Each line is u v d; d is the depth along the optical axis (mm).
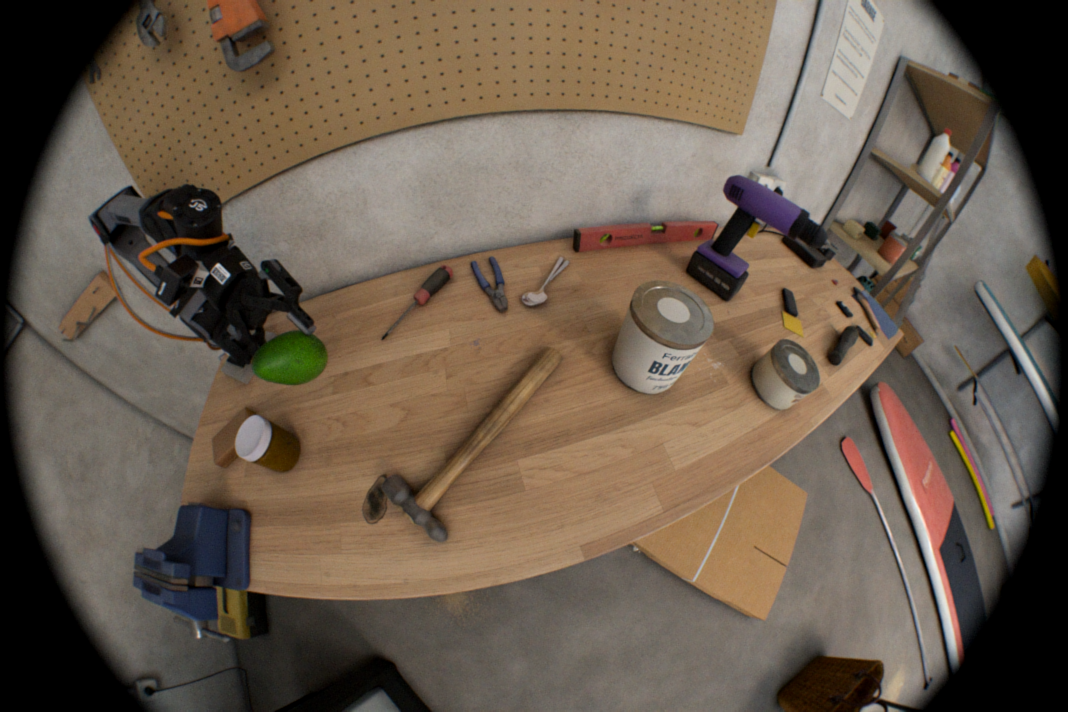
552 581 869
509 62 304
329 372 415
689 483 303
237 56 119
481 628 749
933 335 1120
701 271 519
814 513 870
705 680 523
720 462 315
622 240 599
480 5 218
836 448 1050
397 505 294
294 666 493
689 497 292
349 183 397
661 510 286
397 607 773
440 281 513
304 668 502
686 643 649
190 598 107
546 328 463
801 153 520
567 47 296
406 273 572
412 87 298
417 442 347
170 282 128
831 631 468
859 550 666
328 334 470
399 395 390
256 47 124
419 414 372
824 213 766
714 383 390
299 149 301
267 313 247
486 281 520
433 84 305
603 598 815
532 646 705
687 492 296
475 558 261
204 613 113
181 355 470
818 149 504
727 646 600
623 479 314
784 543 755
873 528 704
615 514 288
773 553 742
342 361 429
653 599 790
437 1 198
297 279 500
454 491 309
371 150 367
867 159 523
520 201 542
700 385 389
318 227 436
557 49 297
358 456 330
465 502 301
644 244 626
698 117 424
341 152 347
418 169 426
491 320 477
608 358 424
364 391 394
